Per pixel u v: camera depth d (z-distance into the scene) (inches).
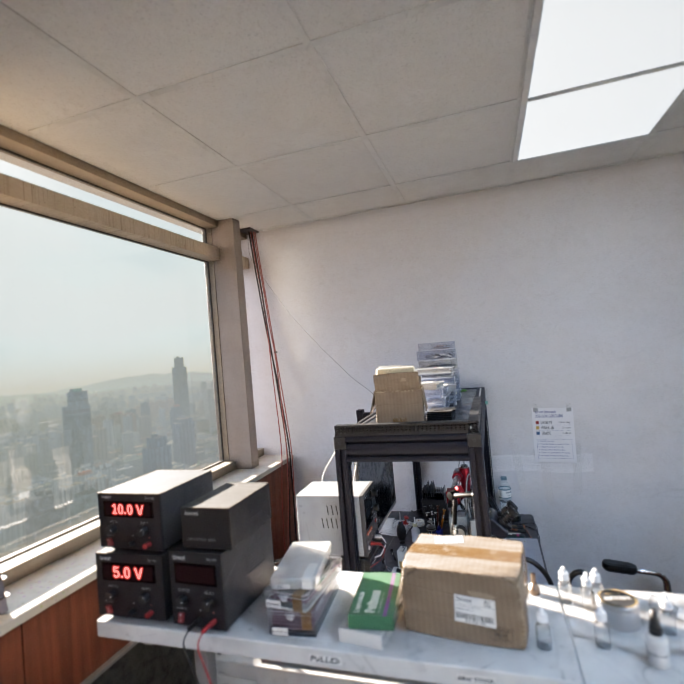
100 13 43.02
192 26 45.68
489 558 35.05
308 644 34.76
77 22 43.87
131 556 40.19
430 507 90.65
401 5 45.31
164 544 39.89
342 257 112.63
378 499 79.51
